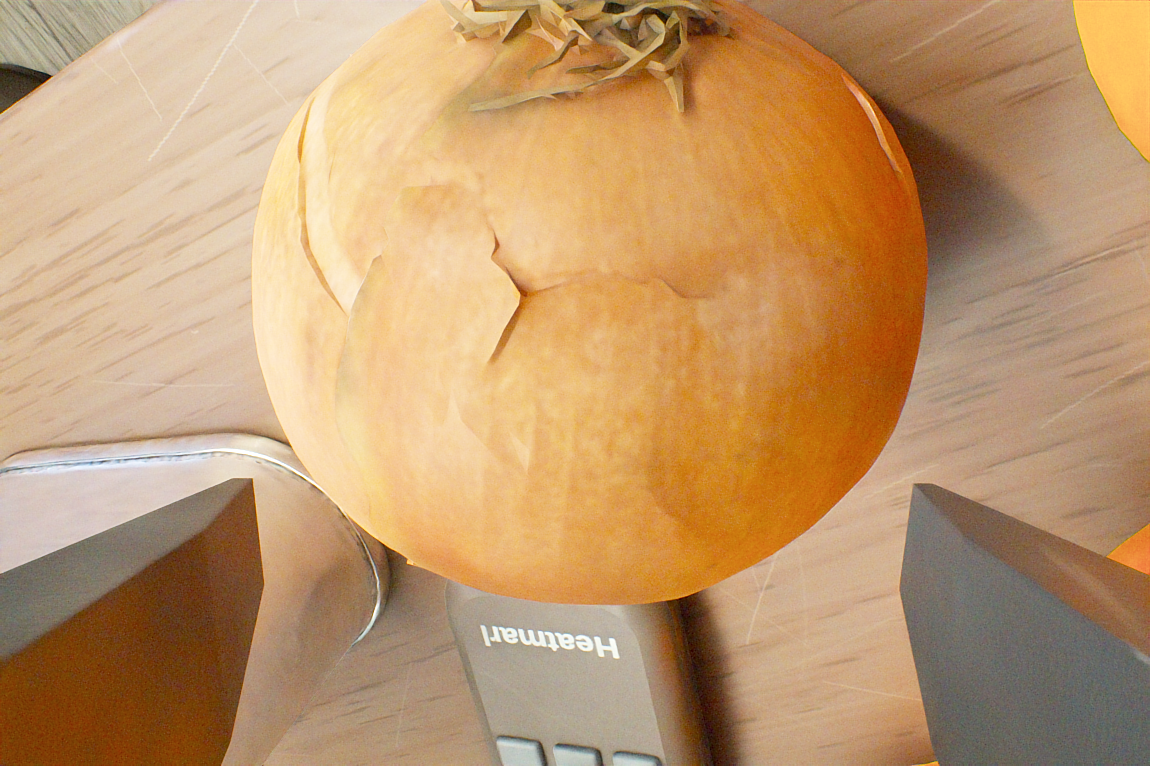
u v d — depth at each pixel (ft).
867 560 0.757
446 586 0.825
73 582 0.297
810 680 0.813
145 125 0.784
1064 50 0.592
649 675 0.790
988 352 0.672
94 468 0.901
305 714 0.993
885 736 0.814
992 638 0.326
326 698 0.976
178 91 0.764
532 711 0.838
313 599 0.822
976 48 0.605
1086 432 0.675
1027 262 0.644
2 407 0.944
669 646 0.786
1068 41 0.590
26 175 0.833
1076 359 0.658
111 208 0.823
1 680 0.253
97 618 0.287
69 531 0.834
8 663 0.254
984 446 0.698
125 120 0.787
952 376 0.685
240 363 0.848
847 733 0.823
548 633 0.799
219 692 0.355
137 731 0.310
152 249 0.827
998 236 0.642
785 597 0.789
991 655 0.327
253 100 0.750
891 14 0.610
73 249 0.850
